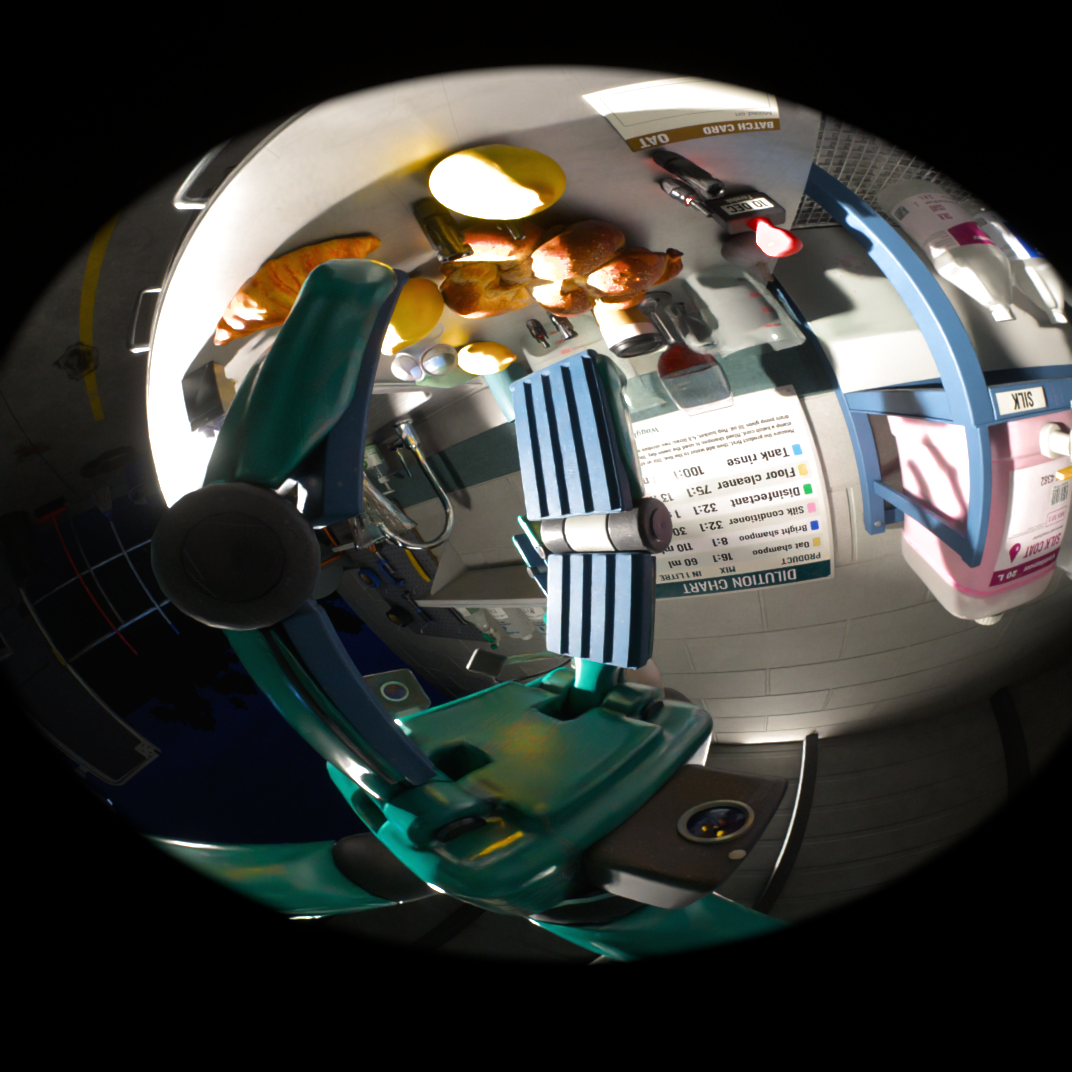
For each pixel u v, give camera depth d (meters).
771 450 0.507
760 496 0.555
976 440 0.126
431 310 0.181
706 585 0.693
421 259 0.149
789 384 0.436
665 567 0.712
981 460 0.128
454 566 0.945
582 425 0.061
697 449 0.563
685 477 0.598
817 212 0.147
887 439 0.399
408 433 0.680
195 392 0.142
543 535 0.076
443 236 0.101
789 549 0.575
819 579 0.572
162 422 0.162
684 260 0.229
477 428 0.710
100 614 2.246
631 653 0.057
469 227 0.117
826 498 0.499
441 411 0.724
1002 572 0.146
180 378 0.131
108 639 2.175
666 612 0.784
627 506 0.058
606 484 0.058
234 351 0.150
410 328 0.184
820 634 0.633
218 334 0.106
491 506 0.828
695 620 0.761
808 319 0.329
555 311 0.225
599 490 0.060
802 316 0.333
